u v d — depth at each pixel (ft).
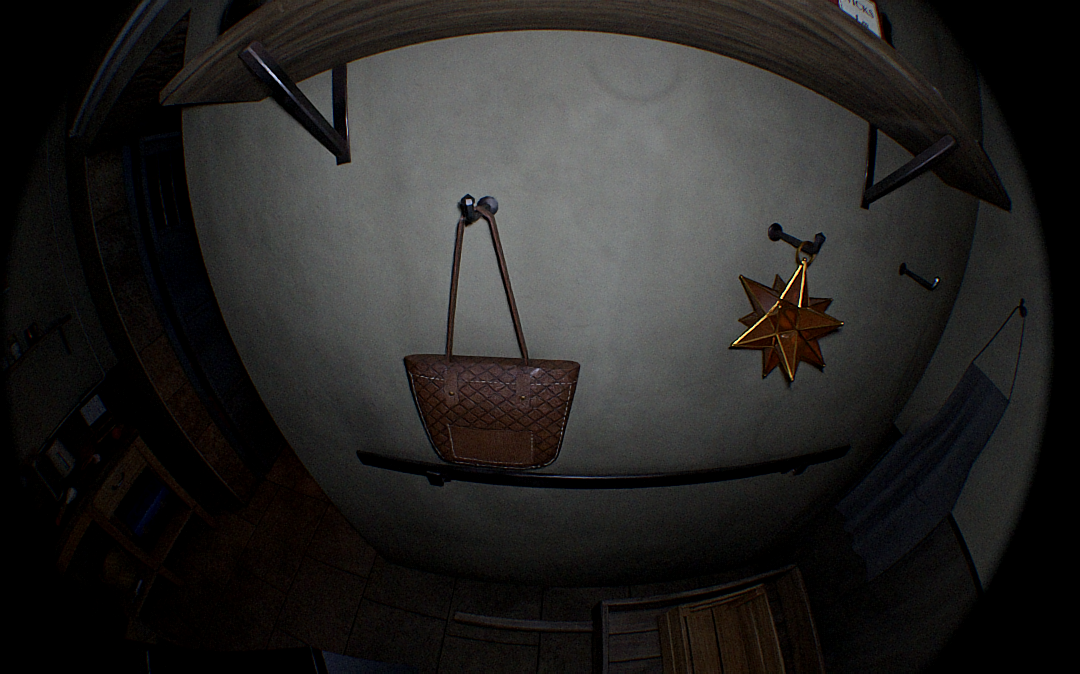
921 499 0.981
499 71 0.930
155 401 2.842
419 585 3.721
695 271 1.283
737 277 1.270
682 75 0.857
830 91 0.637
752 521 2.552
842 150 0.835
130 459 2.026
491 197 1.196
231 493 4.069
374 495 2.604
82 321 1.673
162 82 0.912
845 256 1.104
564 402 1.382
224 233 1.320
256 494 4.579
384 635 2.884
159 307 2.694
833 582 1.807
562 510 2.378
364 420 1.993
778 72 0.714
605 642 1.835
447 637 3.016
